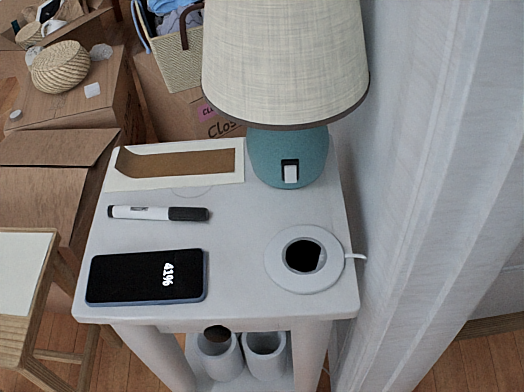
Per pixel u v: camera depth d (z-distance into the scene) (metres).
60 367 1.013
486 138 0.260
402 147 0.330
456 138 0.261
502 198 0.286
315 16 0.375
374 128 0.497
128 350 1.045
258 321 0.478
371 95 0.498
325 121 0.444
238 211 0.568
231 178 0.602
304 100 0.425
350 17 0.399
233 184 0.599
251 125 0.449
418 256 0.360
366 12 0.474
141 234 0.554
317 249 0.509
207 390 0.827
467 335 0.998
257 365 0.767
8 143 1.041
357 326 0.572
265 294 0.487
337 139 0.817
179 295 0.483
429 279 0.390
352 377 0.659
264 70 0.407
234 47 0.405
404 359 0.539
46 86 1.137
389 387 0.617
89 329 0.916
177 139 1.334
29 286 0.655
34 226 0.856
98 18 1.624
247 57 0.404
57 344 1.057
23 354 0.584
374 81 0.475
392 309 0.444
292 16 0.371
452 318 0.434
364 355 0.557
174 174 0.614
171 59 1.046
